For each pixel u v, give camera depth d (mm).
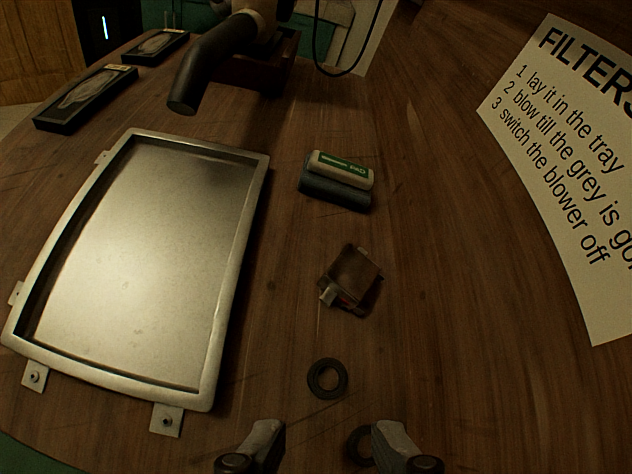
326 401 195
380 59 511
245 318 217
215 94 392
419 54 327
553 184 121
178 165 282
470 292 175
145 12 1041
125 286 193
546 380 99
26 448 92
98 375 137
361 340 235
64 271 177
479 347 153
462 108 220
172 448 142
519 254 140
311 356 214
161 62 414
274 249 264
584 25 91
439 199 239
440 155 249
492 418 122
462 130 218
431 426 169
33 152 228
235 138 342
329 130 419
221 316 192
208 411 152
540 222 128
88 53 643
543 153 130
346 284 233
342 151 395
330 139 404
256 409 177
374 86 520
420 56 323
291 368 204
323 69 575
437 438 158
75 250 191
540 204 129
